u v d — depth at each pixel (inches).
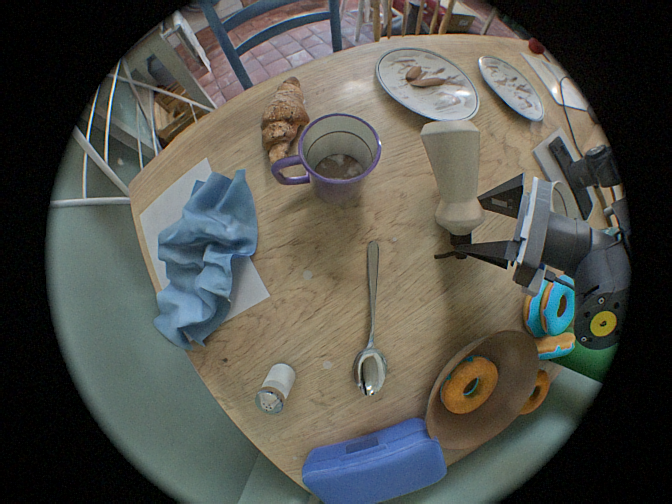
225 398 11.44
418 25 22.29
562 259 5.75
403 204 11.85
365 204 11.84
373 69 12.19
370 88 12.12
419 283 11.70
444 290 11.69
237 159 11.95
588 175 9.05
